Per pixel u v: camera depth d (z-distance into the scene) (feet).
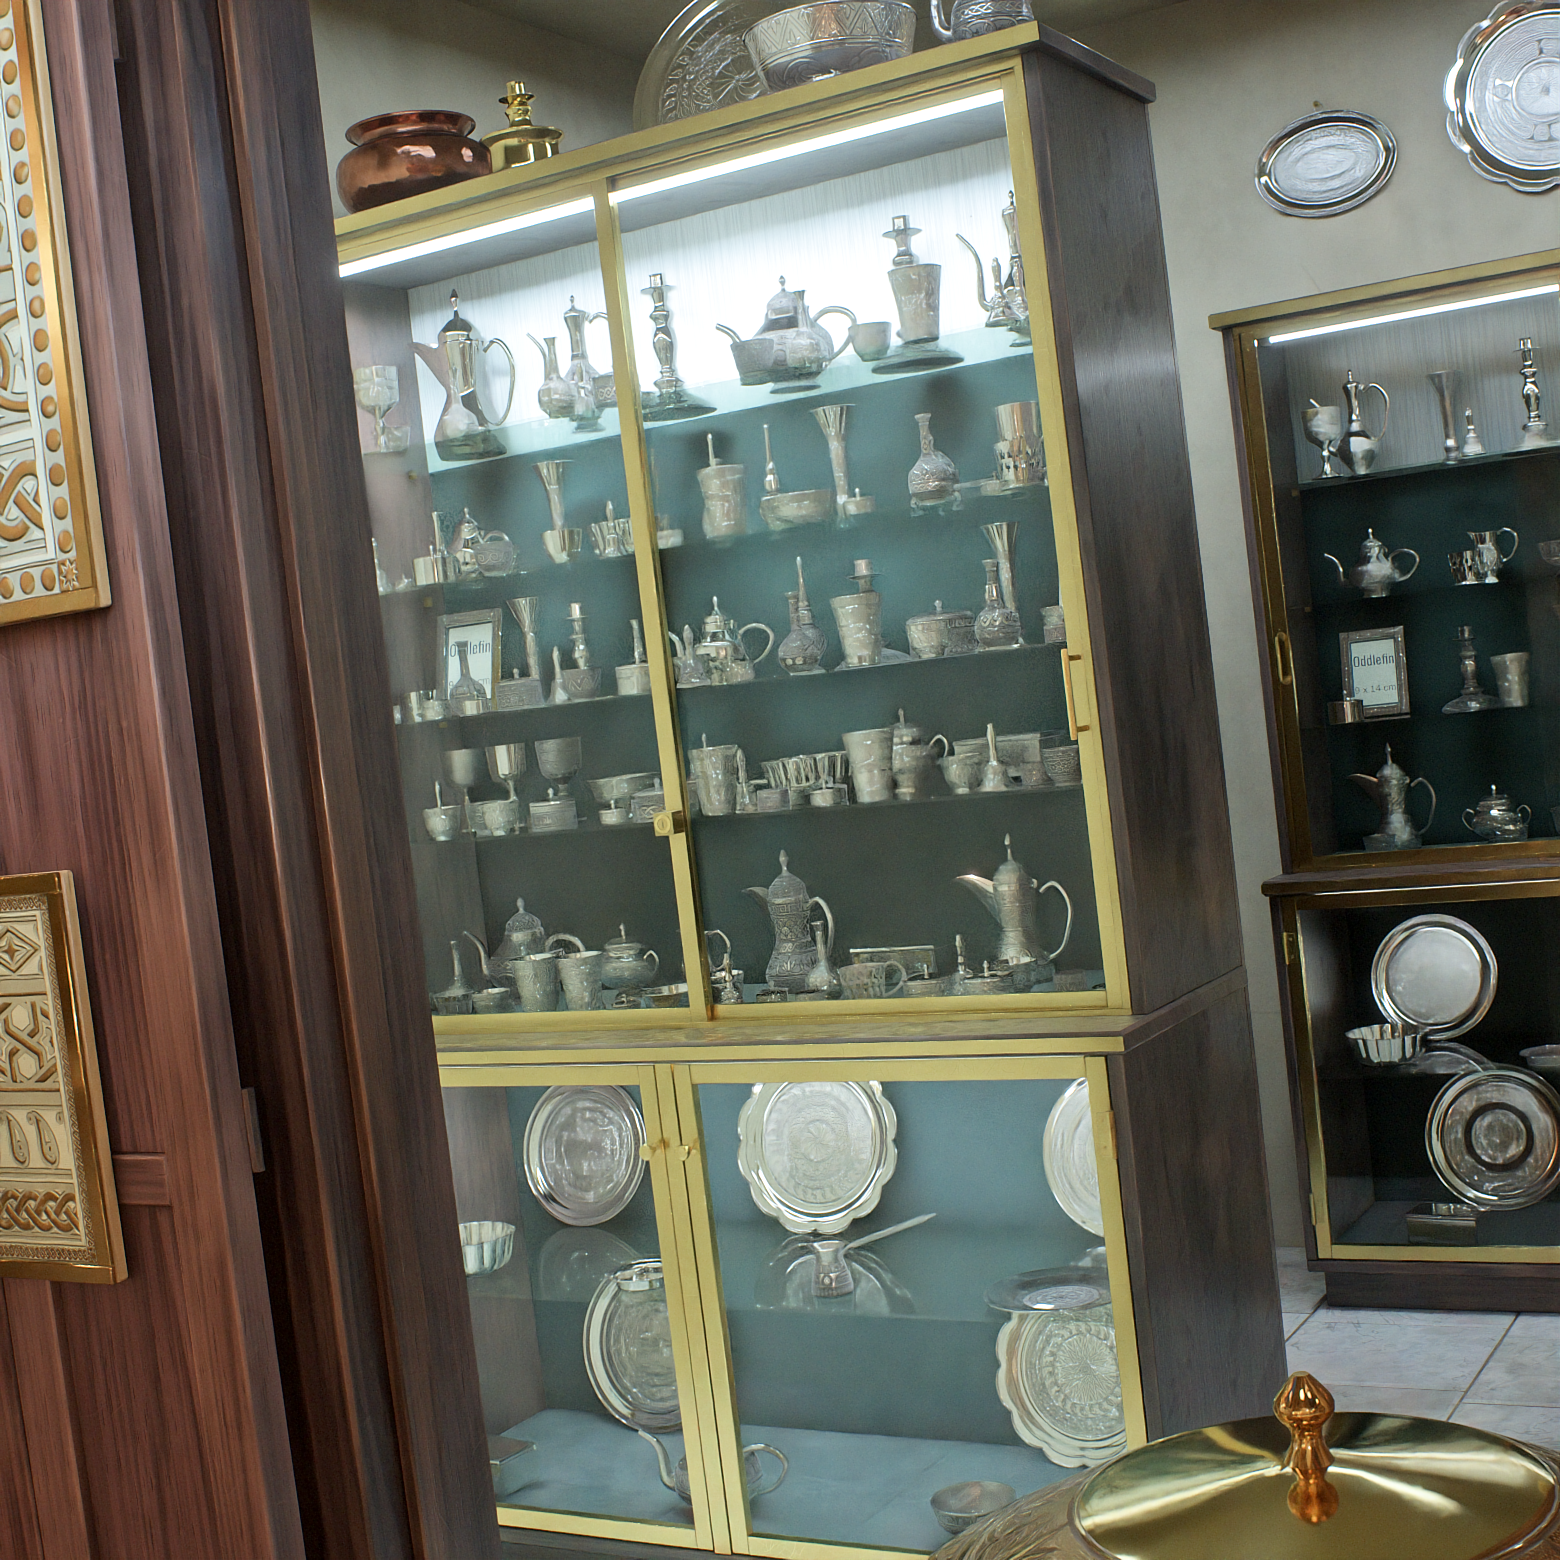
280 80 5.304
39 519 4.951
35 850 5.183
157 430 5.242
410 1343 5.271
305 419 5.223
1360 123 14.311
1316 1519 2.271
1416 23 14.079
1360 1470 2.361
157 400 5.233
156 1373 5.147
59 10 4.850
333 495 5.356
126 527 4.886
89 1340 5.254
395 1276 5.246
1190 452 15.144
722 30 11.546
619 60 14.614
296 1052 5.119
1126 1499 2.424
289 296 5.207
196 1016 4.920
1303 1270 14.679
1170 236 15.066
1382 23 14.190
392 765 5.465
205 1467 5.095
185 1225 5.001
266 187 5.166
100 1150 5.063
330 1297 5.140
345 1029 5.218
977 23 9.572
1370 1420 2.572
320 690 5.193
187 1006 4.929
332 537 5.341
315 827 5.205
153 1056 5.000
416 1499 5.250
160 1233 5.093
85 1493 5.299
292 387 5.192
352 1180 5.212
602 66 14.429
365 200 11.144
